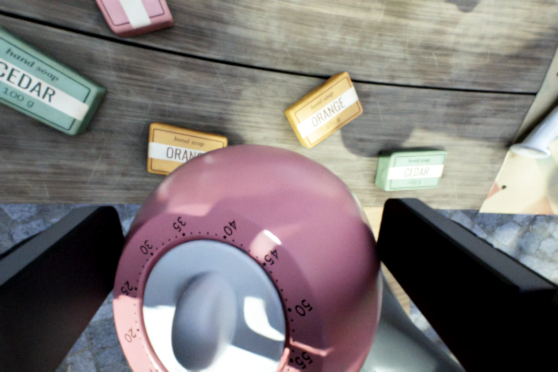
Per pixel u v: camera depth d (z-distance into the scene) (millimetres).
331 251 61
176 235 66
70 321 60
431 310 65
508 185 437
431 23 332
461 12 336
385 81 341
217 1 275
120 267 73
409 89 352
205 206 63
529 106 399
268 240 59
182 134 279
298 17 296
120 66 274
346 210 71
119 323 76
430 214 69
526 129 409
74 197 303
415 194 408
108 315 1214
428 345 476
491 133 401
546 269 1755
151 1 242
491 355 53
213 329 57
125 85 280
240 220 60
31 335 51
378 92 343
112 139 292
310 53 310
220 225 62
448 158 400
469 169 414
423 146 384
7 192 290
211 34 282
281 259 58
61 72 244
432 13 328
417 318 1684
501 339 51
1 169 282
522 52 370
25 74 240
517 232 1621
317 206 65
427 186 372
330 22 305
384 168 361
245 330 64
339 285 60
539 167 437
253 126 320
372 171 379
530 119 405
